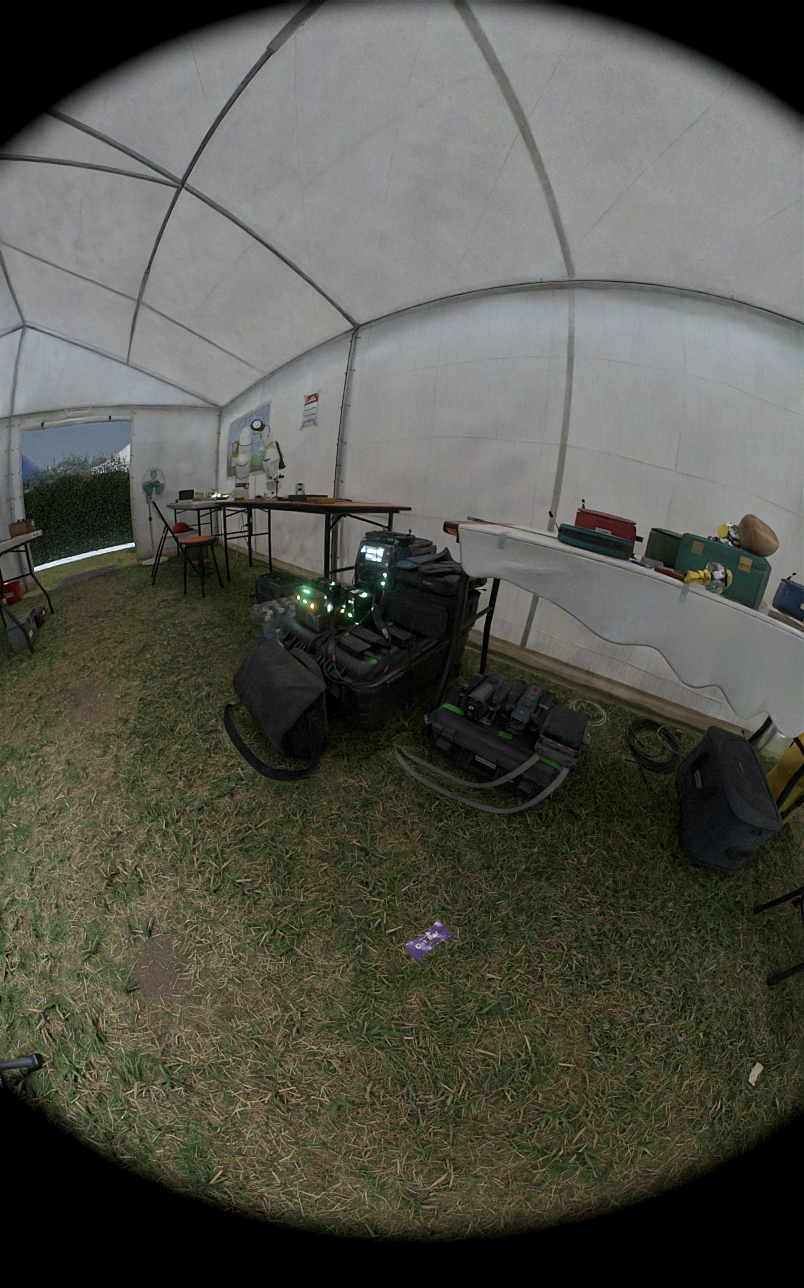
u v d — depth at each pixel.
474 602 1.097
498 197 0.339
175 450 2.615
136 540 2.595
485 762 0.791
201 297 0.932
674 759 0.828
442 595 1.036
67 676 0.762
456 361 1.178
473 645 1.647
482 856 0.579
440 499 1.510
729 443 0.618
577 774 0.838
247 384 2.345
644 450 0.868
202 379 2.155
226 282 0.857
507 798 0.759
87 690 0.753
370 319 1.356
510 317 0.931
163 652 1.172
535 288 0.783
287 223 0.501
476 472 1.348
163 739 0.706
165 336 1.268
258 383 2.225
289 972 0.246
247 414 2.473
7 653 0.636
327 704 1.028
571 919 0.385
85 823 0.325
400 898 0.452
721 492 0.714
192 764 0.676
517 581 0.658
